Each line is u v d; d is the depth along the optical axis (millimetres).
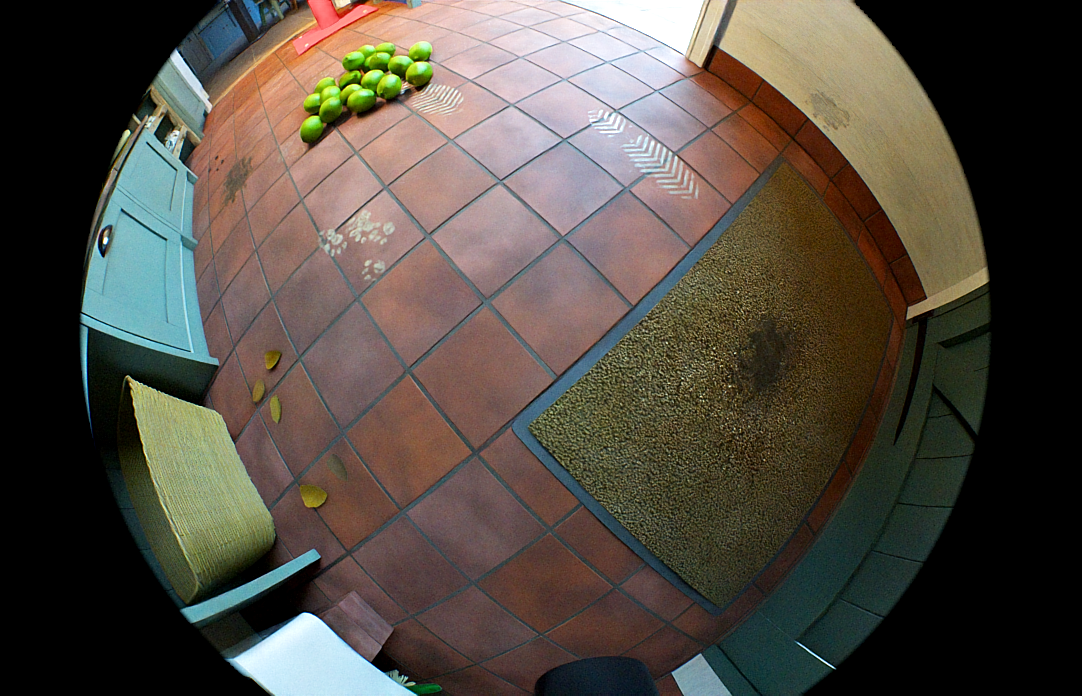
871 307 450
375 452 414
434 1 746
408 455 414
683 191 504
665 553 371
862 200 468
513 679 313
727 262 468
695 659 301
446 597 363
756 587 345
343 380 438
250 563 290
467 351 446
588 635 342
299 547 368
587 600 361
